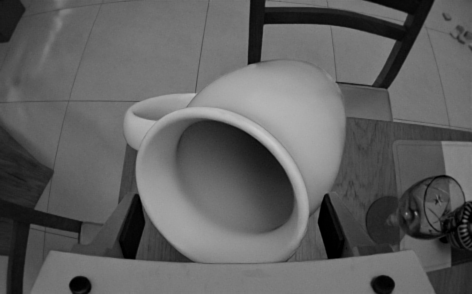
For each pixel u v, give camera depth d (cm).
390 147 47.8
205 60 138.7
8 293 47.6
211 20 145.5
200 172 18.1
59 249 114.7
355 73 136.6
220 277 7.6
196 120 11.4
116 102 133.4
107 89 135.4
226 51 139.9
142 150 12.4
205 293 7.2
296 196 10.5
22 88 137.6
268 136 10.2
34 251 114.1
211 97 13.2
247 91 12.8
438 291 40.5
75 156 126.5
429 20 148.5
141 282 7.4
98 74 138.0
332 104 15.4
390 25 64.6
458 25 142.6
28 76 139.6
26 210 54.3
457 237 35.8
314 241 43.8
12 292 48.1
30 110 133.6
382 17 147.3
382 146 47.8
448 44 143.7
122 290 7.1
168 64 138.4
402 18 147.8
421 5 55.9
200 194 17.1
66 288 6.9
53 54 142.9
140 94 134.3
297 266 7.9
